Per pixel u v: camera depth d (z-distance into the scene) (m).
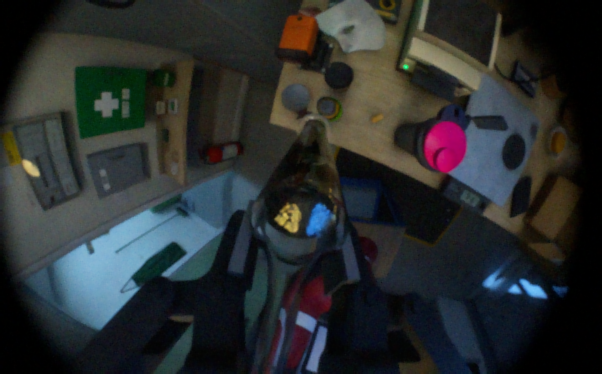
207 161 1.345
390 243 0.608
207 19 0.215
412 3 0.206
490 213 0.294
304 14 0.279
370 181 1.152
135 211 0.787
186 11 0.174
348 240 0.060
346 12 0.259
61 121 0.249
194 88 0.896
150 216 2.072
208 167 1.388
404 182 1.158
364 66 0.338
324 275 0.065
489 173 0.245
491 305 0.768
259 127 1.495
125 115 0.492
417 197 1.147
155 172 0.880
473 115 0.229
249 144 1.603
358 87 0.366
